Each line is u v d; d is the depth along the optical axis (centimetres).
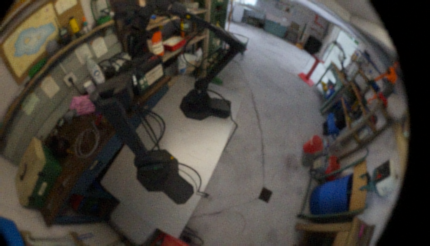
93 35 63.7
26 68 29.1
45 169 39.0
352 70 108.9
